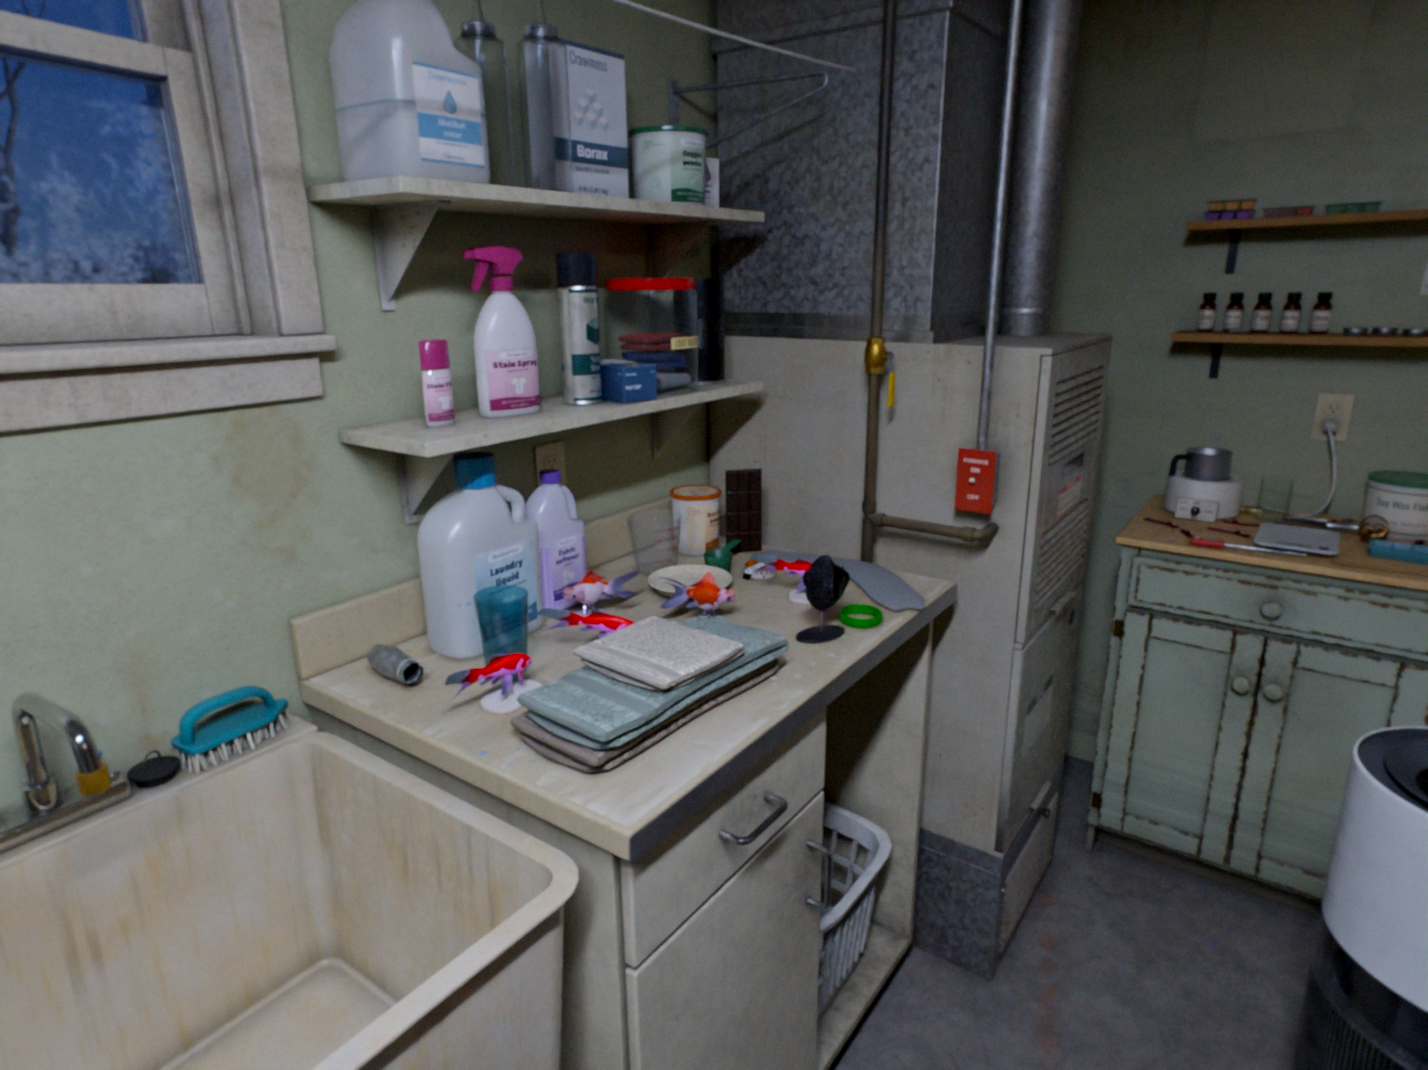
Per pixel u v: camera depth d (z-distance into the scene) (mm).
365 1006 1115
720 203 1791
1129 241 2265
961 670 1699
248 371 1087
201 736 1069
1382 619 1726
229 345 1046
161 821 1001
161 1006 1025
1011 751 1677
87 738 825
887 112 1462
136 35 1094
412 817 1017
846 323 1688
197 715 1054
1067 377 1576
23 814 936
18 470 923
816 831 1282
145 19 1047
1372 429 2064
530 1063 867
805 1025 1361
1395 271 1977
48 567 957
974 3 1531
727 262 1814
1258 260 2116
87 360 931
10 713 951
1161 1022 1727
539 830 975
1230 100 2078
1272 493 2209
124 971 989
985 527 1562
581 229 1530
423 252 1278
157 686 1067
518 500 1351
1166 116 2158
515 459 1488
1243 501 2250
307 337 1125
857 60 1559
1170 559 1942
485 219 1360
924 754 1791
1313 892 1914
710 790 982
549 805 936
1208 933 1957
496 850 930
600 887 933
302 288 1124
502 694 1119
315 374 1159
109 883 965
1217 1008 1762
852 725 1755
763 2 1638
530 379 1316
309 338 1127
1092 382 1754
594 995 986
